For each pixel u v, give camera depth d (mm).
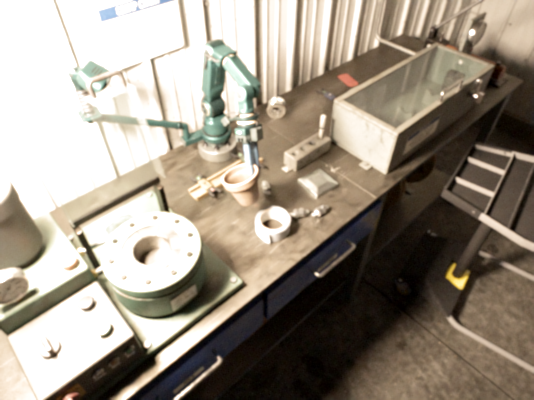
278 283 1212
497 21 2771
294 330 1955
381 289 2117
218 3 1397
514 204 1564
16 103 1124
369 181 1452
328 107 1780
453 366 1840
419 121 1419
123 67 1263
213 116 1410
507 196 1594
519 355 1878
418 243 2217
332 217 1331
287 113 1746
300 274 1277
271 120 1709
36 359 865
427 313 2023
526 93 2857
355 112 1437
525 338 1936
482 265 2227
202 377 1072
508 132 3066
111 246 1030
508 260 2252
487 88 1902
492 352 1887
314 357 1864
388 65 2049
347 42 2057
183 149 1570
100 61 1220
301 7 1693
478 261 2246
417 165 1516
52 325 919
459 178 1636
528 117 2926
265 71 1748
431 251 2126
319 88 1890
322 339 1924
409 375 1811
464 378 1803
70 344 888
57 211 1340
